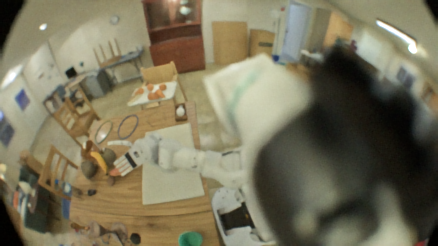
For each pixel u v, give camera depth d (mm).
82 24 1294
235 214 539
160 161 384
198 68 3007
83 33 1477
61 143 1382
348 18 2490
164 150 366
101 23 1594
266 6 2399
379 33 1694
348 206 71
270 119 104
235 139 1643
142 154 364
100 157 491
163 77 1295
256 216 239
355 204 63
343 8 1935
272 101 109
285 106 100
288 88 109
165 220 422
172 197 492
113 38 2029
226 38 2869
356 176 50
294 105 96
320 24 2606
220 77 223
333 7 2264
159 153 380
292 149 80
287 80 117
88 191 415
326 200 53
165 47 2355
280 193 81
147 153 359
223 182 388
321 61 51
